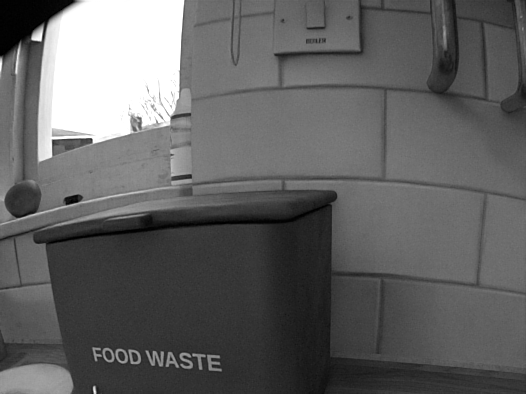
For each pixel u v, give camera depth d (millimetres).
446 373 423
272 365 245
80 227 218
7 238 441
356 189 368
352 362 443
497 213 353
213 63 312
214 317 235
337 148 349
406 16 259
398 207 370
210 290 227
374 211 376
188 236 213
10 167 523
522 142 309
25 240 441
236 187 383
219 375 254
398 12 258
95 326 255
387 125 329
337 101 323
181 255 219
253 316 230
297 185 374
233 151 363
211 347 245
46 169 554
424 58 284
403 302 418
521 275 379
